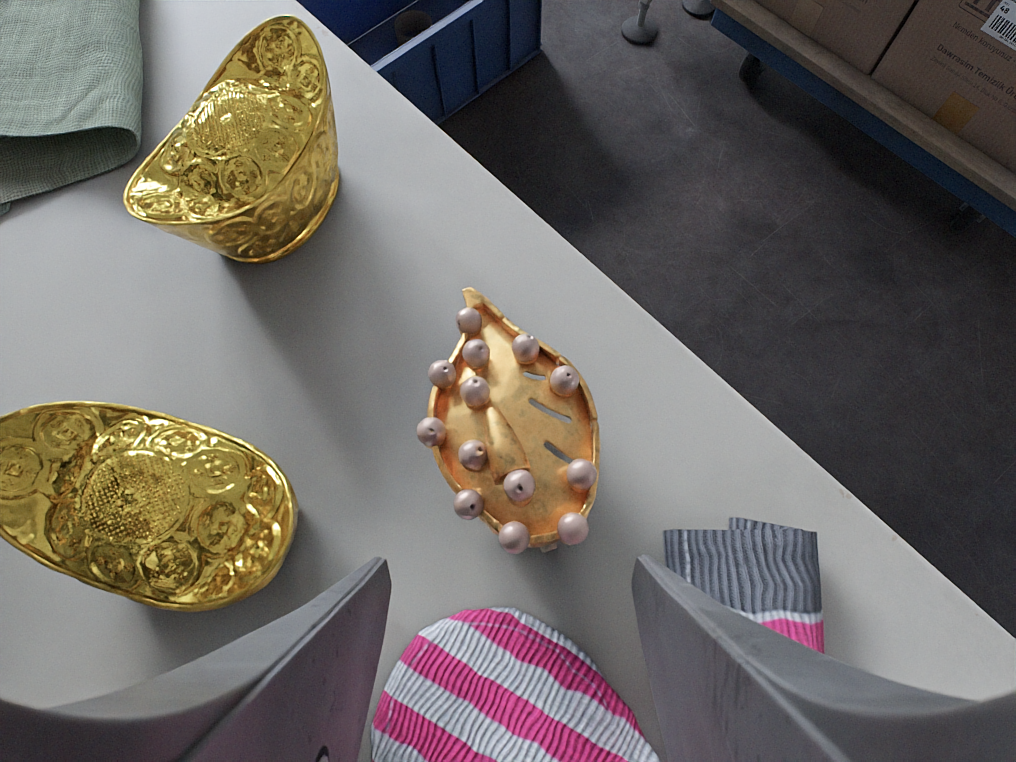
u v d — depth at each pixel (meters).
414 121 0.237
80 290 0.213
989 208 1.064
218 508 0.152
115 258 0.217
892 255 1.207
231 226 0.184
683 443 0.192
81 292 0.212
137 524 0.147
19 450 0.155
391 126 0.236
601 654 0.171
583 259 0.215
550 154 1.301
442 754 0.160
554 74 1.379
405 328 0.206
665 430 0.193
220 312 0.209
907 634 0.172
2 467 0.153
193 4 0.260
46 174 0.228
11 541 0.149
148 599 0.148
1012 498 1.040
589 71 1.381
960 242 1.216
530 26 1.317
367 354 0.203
